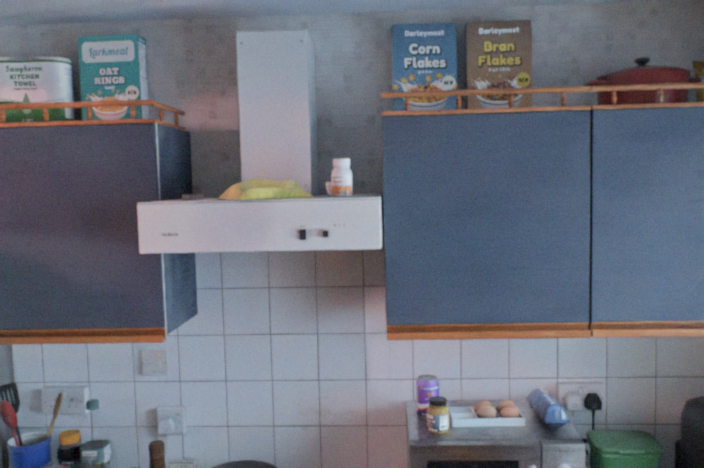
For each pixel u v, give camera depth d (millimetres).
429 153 1726
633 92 1761
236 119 2065
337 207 1584
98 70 1992
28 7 1878
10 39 2081
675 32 1977
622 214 1714
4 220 1799
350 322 2093
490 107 1943
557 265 1733
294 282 2091
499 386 2085
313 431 2128
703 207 1702
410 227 1744
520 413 1831
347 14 2021
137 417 2155
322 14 2025
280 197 1621
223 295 2107
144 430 2157
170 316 1854
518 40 1919
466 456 1686
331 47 2032
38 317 1817
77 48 2072
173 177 1903
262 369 2120
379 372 2101
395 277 1757
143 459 2166
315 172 1977
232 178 2081
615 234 1719
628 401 2068
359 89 2038
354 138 2051
